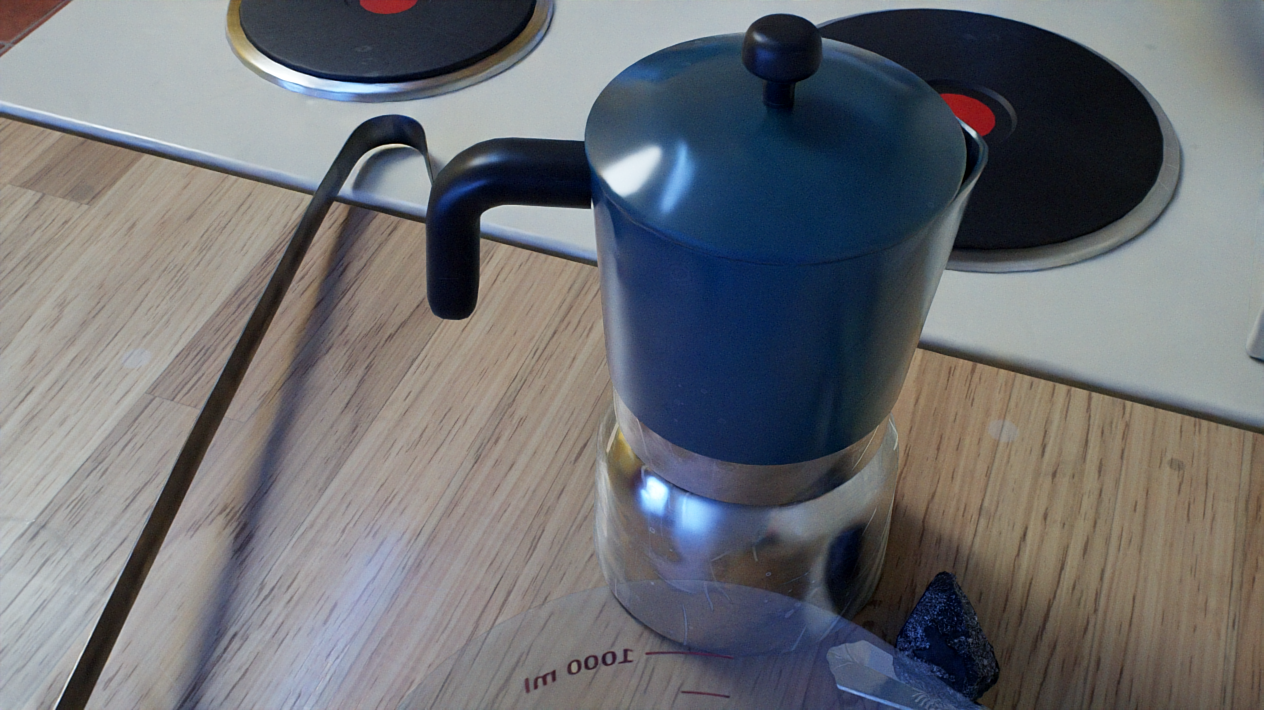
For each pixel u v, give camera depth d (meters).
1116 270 0.564
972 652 0.413
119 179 0.606
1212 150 0.623
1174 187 0.602
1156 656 0.437
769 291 0.332
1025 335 0.537
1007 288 0.556
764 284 0.331
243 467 0.489
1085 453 0.497
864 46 0.667
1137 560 0.463
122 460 0.491
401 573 0.457
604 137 0.352
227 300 0.551
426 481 0.485
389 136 0.617
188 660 0.433
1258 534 0.471
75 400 0.512
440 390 0.517
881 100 0.354
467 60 0.657
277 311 0.547
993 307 0.548
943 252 0.361
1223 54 0.679
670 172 0.337
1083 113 0.629
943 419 0.508
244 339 0.498
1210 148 0.624
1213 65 0.672
